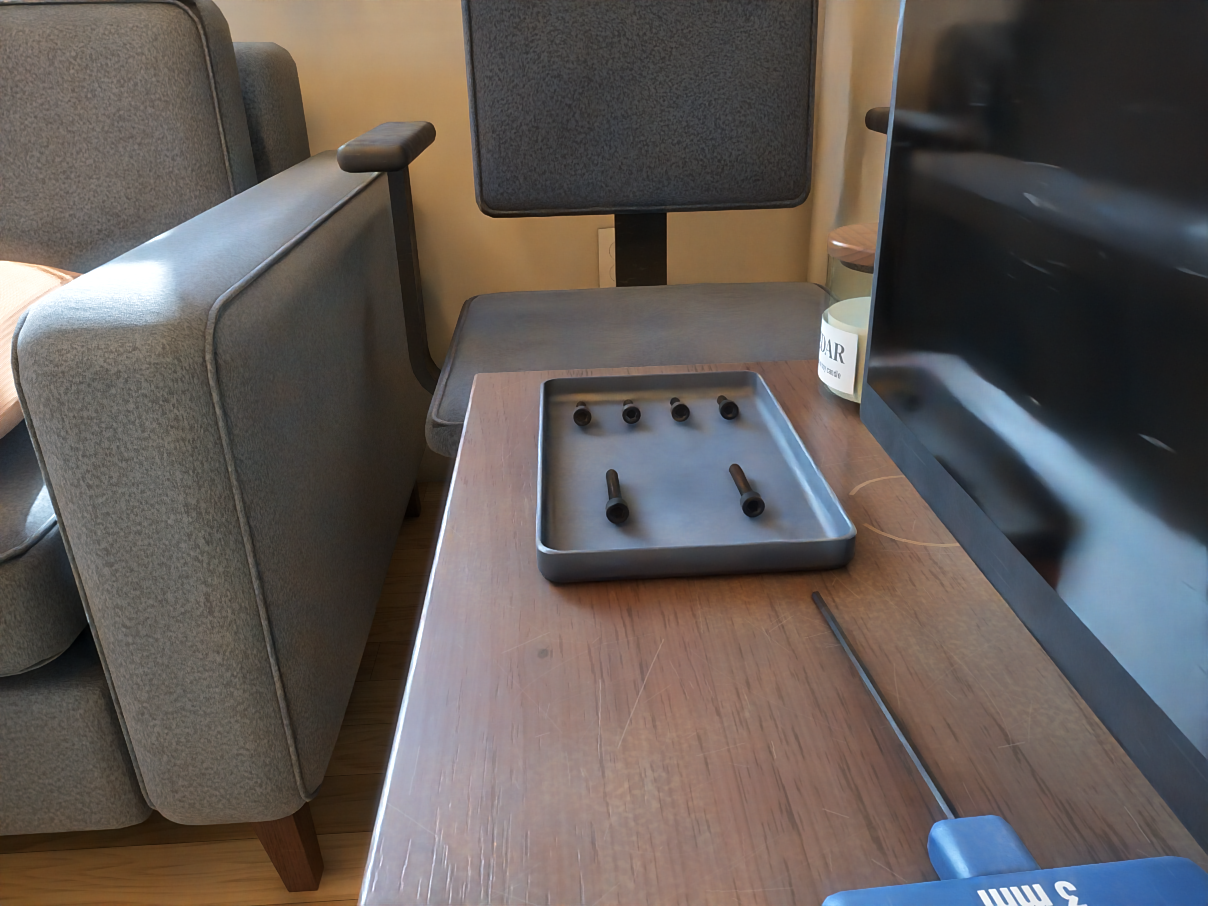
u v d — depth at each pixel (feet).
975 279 0.723
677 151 3.694
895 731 0.904
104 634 2.263
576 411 1.630
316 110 4.737
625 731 0.945
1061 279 0.598
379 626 4.246
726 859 0.797
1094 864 0.713
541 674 1.032
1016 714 0.954
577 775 0.891
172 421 2.024
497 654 1.067
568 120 3.637
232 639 2.275
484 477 1.494
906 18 0.839
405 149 2.682
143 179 3.687
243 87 3.989
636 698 0.991
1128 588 0.541
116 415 2.008
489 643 1.087
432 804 0.862
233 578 2.217
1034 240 0.630
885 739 0.925
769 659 1.047
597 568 1.183
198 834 3.158
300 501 2.464
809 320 3.249
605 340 3.167
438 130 4.810
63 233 3.734
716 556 1.185
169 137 3.637
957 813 0.794
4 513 2.318
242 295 2.225
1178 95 0.478
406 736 0.946
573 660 1.054
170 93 3.577
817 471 1.368
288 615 2.386
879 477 1.460
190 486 2.092
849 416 1.689
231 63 3.718
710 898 0.761
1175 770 0.508
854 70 4.265
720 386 1.783
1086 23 0.558
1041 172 0.617
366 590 3.174
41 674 2.428
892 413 0.925
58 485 2.092
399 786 0.883
